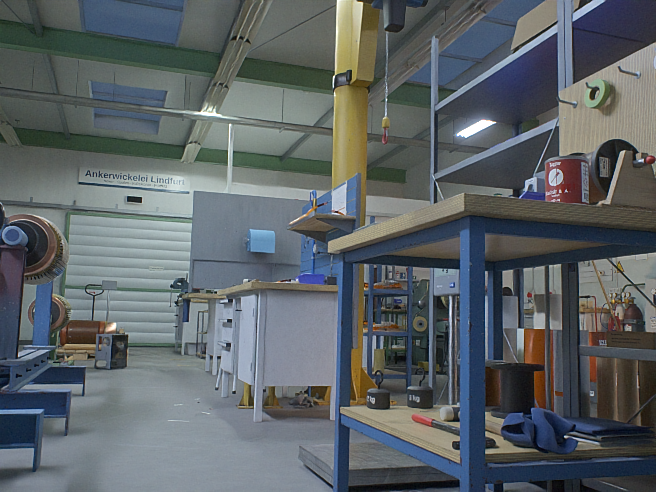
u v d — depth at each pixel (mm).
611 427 1543
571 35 2181
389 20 4303
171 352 11131
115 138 13067
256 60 8960
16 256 3132
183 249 13396
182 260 13368
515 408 1930
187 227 13468
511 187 3214
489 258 2245
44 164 12783
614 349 1909
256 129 12215
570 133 2050
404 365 9260
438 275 2675
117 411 3932
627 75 1830
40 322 4516
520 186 3186
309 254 4905
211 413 3955
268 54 8777
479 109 3086
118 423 3486
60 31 8215
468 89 2834
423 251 2089
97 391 4965
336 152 4989
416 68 7999
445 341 7417
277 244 7014
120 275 12954
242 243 6894
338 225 3992
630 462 1457
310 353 3812
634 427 1556
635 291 8170
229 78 8578
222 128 12211
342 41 5069
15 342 3092
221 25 7953
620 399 2380
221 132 12472
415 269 10778
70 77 9818
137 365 7830
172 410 4040
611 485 1888
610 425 1569
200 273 6740
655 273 7883
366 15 4804
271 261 6973
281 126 9895
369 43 4832
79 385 5365
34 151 12750
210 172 13805
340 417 2096
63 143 12817
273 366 3735
